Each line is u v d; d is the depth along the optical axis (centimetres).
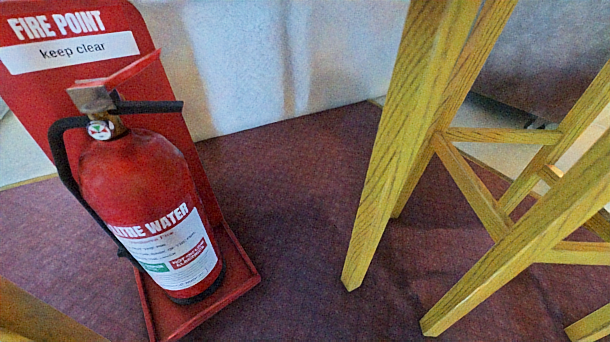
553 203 28.9
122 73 30.5
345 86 138.7
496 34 42.8
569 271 66.5
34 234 77.3
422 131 31.6
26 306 23.5
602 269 66.7
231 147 113.4
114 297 62.4
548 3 93.7
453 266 68.1
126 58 40.9
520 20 102.9
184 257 47.7
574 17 88.7
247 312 59.5
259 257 70.6
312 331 56.3
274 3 97.1
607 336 54.5
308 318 58.3
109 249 73.0
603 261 34.2
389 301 61.1
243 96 114.7
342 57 126.8
